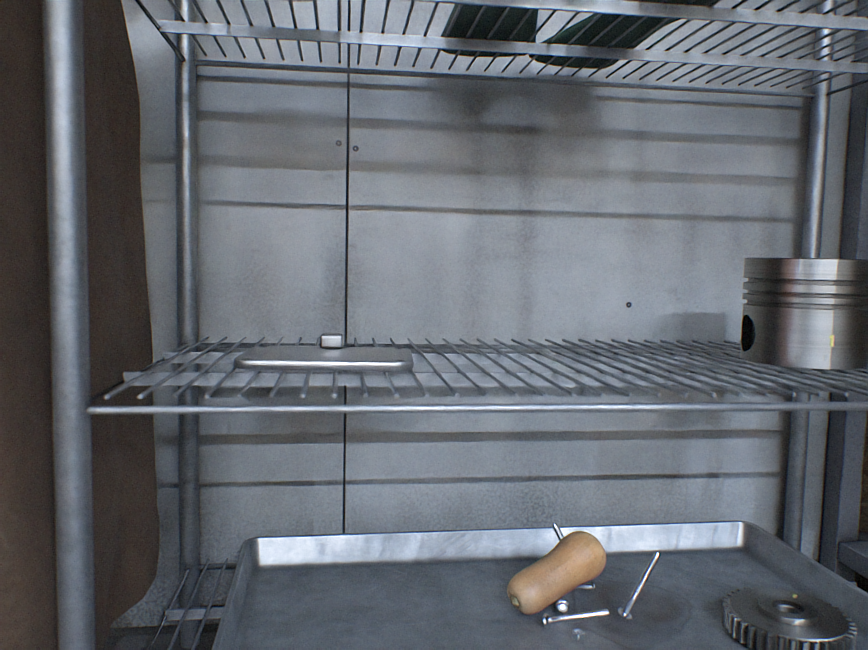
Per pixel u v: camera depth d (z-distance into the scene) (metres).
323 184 0.983
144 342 0.850
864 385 0.663
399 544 0.971
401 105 0.987
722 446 1.091
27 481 0.537
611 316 1.051
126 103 0.828
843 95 1.066
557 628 0.803
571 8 0.690
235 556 1.010
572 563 0.846
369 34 0.810
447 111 0.995
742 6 1.035
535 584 0.821
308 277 0.991
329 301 0.998
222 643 0.694
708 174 1.051
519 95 1.006
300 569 0.942
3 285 0.511
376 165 0.989
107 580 0.664
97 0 0.752
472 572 0.944
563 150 1.020
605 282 1.045
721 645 0.775
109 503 0.658
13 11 0.533
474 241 1.016
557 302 1.039
